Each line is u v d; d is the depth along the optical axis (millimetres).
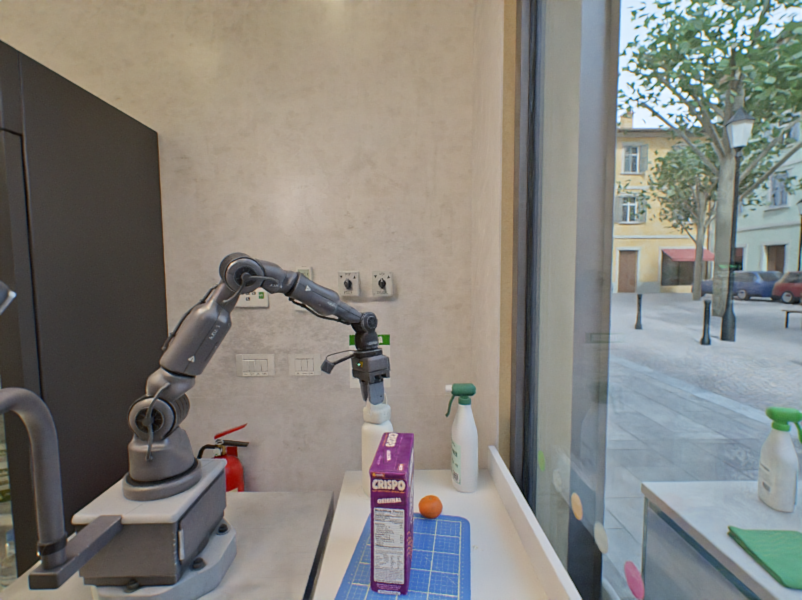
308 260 1454
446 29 1397
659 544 991
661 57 11968
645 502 1045
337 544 794
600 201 1112
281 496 1029
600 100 1090
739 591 761
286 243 1448
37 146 929
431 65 1406
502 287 1083
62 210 998
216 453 1376
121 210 1214
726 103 12348
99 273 1122
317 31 1392
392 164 1431
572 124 1051
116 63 1391
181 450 748
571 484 1176
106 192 1151
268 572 768
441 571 716
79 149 1053
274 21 1387
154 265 1379
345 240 1451
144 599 660
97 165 1117
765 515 914
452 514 890
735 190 8093
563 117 1049
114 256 1182
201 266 1451
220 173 1425
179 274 1452
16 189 879
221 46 1391
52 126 970
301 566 784
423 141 1427
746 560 772
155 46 1388
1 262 871
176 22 1383
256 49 1394
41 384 942
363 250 1454
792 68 7414
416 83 1410
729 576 783
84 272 1068
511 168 1058
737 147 8000
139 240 1299
